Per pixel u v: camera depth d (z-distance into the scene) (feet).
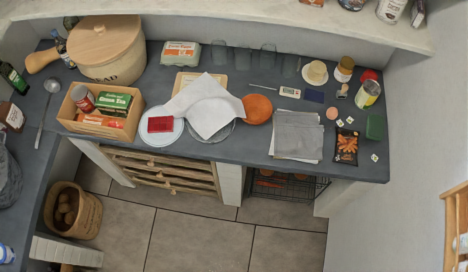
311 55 4.031
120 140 3.597
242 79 3.914
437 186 2.215
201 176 4.687
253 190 6.184
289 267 5.503
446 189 2.057
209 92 3.776
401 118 3.203
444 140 2.202
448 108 2.173
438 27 2.337
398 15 2.419
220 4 2.665
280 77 3.910
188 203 6.118
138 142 3.600
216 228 5.889
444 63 2.255
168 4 2.700
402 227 2.742
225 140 3.571
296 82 3.871
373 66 3.923
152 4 2.715
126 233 5.878
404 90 3.171
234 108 3.442
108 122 3.598
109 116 3.748
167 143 3.522
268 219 5.925
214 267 5.566
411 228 2.542
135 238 5.834
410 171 2.808
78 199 5.283
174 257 5.666
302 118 3.624
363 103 3.571
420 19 2.382
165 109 3.721
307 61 4.010
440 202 2.115
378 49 3.598
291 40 3.846
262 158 3.464
